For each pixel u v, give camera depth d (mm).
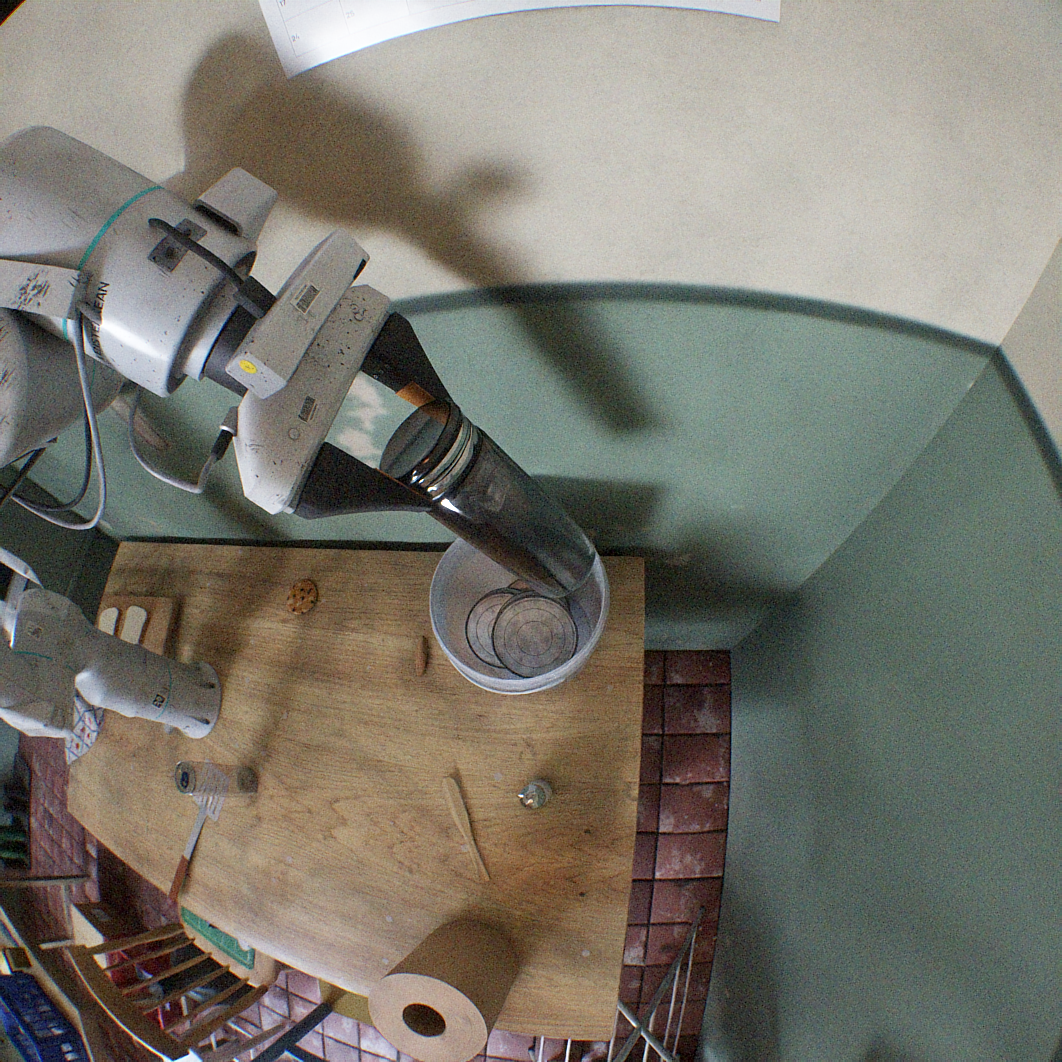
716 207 244
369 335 238
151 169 174
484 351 394
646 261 295
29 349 103
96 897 978
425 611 723
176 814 578
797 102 156
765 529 652
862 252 243
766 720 969
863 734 533
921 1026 165
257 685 690
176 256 128
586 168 231
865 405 389
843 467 490
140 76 96
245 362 145
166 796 595
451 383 435
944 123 122
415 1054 264
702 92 168
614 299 332
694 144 203
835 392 384
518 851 546
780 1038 413
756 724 1037
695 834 1128
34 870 959
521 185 245
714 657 1364
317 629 728
